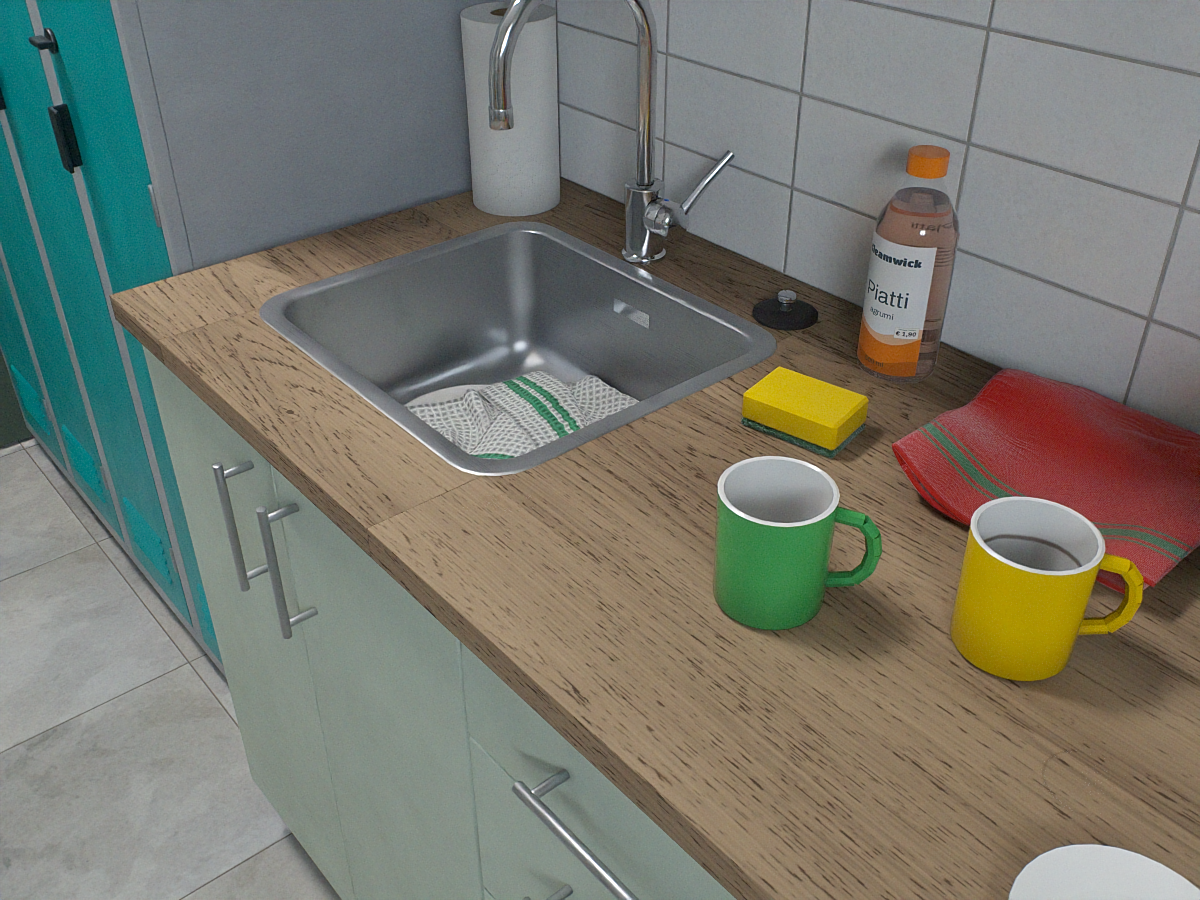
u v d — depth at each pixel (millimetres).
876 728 724
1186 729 722
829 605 820
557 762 827
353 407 1048
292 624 1126
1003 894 625
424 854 1159
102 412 1939
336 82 1379
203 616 1907
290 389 1076
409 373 1372
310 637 1194
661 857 754
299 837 1580
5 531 2367
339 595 1071
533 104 1354
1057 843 652
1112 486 917
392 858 1256
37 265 1915
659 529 895
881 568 855
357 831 1329
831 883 631
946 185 1075
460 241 1356
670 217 1247
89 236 1596
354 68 1386
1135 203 942
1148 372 987
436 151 1512
